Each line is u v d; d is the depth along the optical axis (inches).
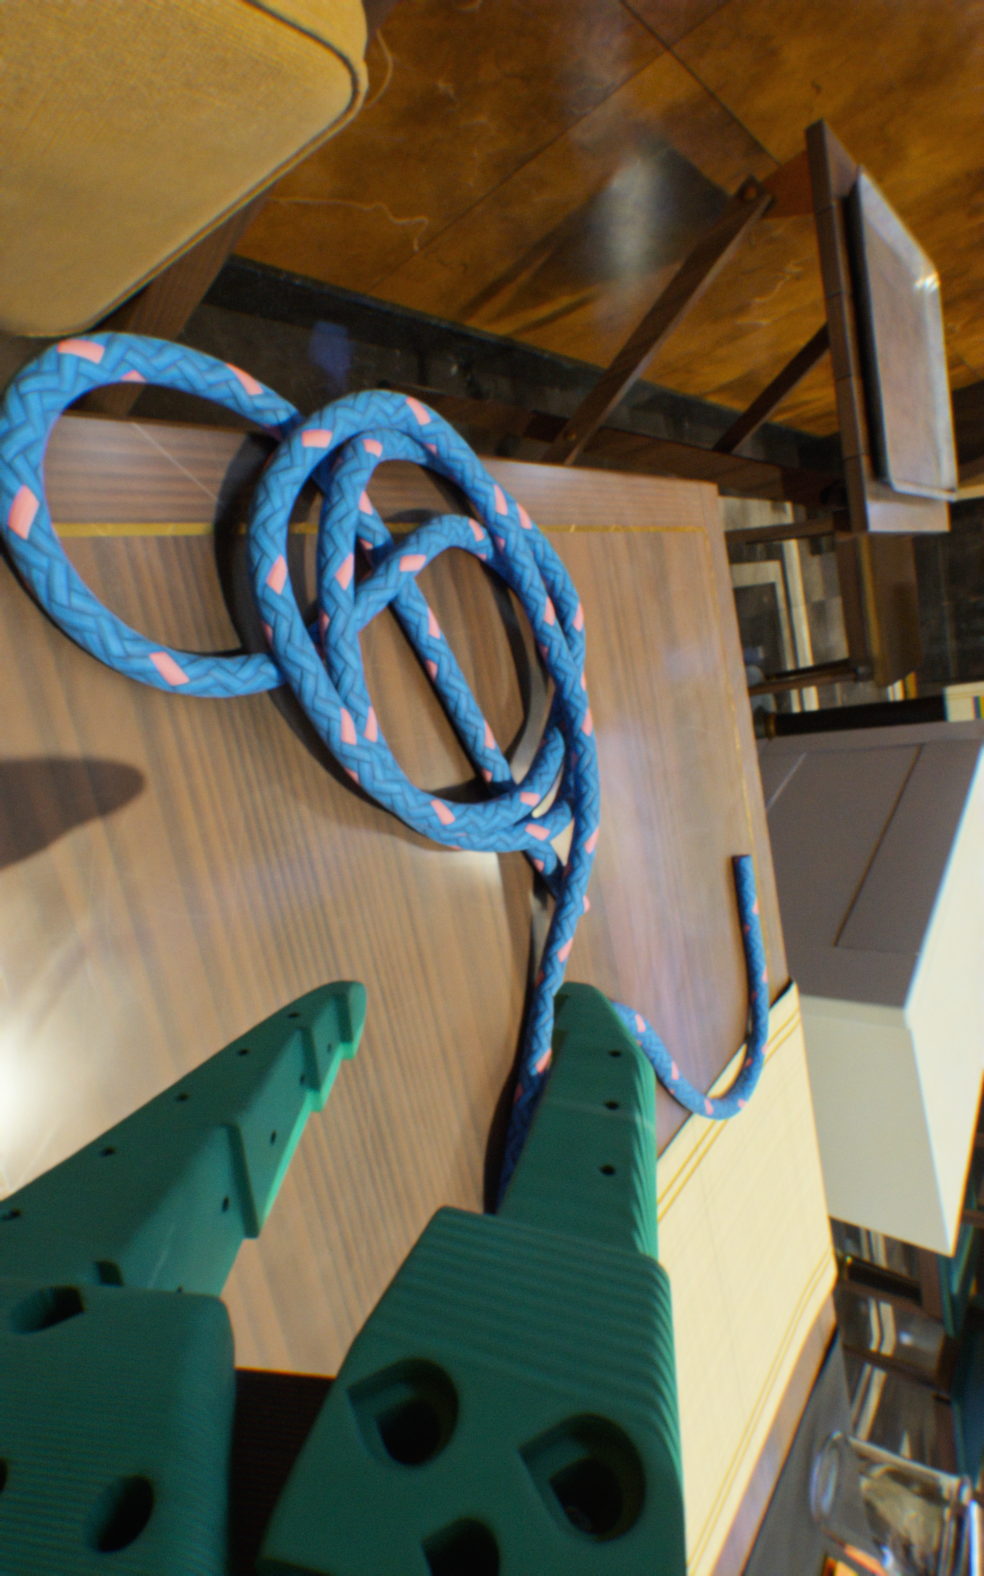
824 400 87.99
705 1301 15.50
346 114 8.73
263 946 8.10
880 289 33.52
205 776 7.68
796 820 44.72
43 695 6.55
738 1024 17.30
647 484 15.02
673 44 29.25
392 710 9.64
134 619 7.18
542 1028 11.15
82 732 6.78
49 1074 6.46
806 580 111.39
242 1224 3.33
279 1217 8.10
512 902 11.30
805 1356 19.80
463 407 44.17
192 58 7.32
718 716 17.09
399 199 35.11
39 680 6.53
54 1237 2.53
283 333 43.10
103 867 6.88
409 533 9.99
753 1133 17.64
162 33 6.95
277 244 36.49
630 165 36.29
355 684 8.29
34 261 10.69
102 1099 6.78
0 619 6.32
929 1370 108.67
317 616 8.81
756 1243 17.56
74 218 9.71
